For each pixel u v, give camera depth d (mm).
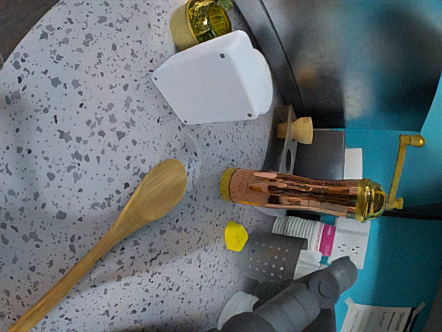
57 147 109
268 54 331
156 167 167
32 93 89
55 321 95
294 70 347
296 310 57
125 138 153
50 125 103
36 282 90
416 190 386
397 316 284
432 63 178
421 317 232
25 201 91
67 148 115
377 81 286
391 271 353
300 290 63
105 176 140
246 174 252
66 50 102
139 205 156
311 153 437
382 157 476
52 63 96
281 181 224
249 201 247
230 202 274
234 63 122
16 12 409
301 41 280
